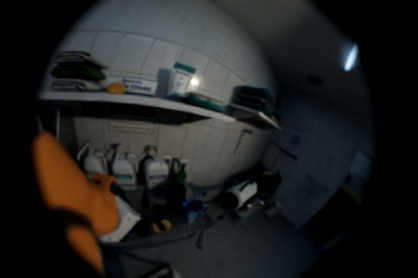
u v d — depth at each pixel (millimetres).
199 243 686
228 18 365
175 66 374
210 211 1304
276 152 1592
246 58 665
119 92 187
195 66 514
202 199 1286
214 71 594
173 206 484
